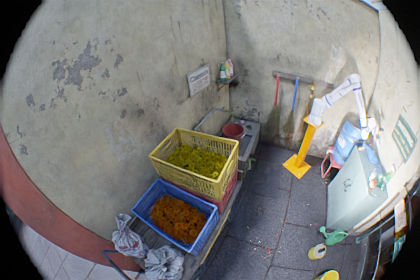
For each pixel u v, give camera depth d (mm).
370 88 1014
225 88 2119
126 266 867
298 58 1461
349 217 900
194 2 967
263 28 1427
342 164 1444
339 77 1273
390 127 653
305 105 1796
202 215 916
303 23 1122
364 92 1117
